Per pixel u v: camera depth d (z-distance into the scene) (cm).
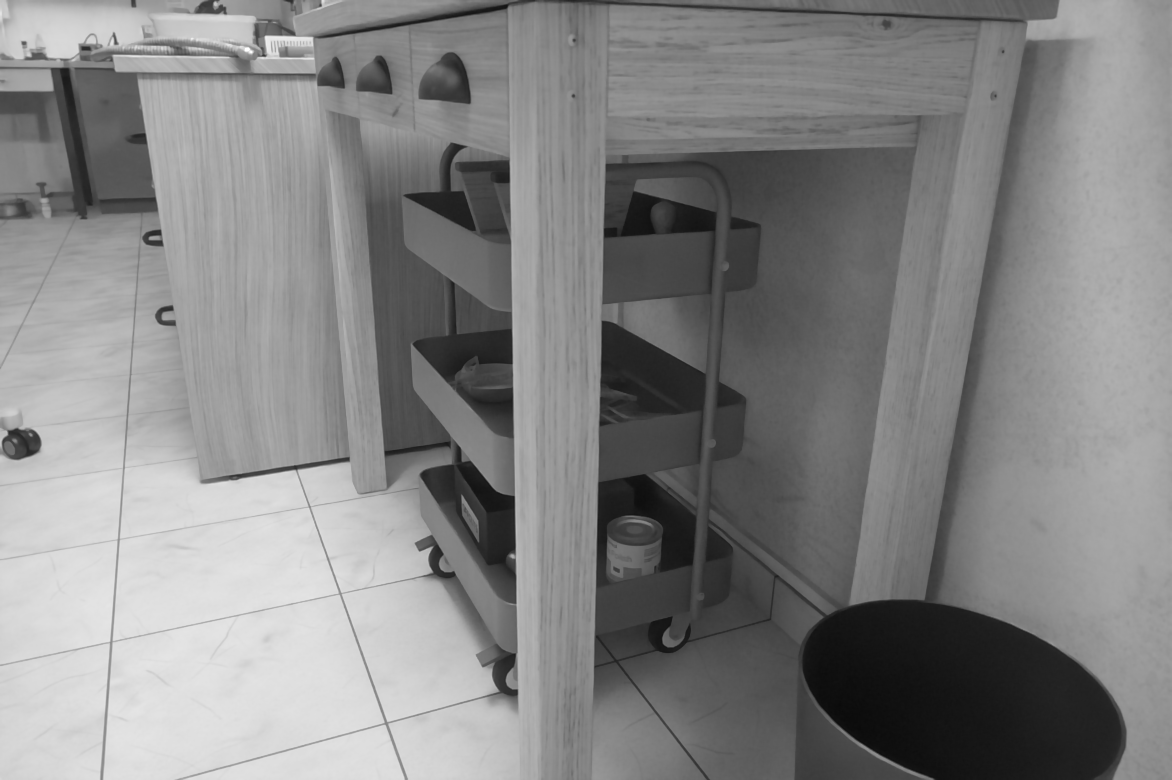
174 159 145.8
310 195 156.2
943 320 83.1
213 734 104.2
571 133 62.2
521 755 86.3
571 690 79.9
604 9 60.2
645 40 62.3
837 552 113.2
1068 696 73.9
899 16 70.3
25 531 148.8
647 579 107.4
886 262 98.2
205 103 144.8
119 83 444.1
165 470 171.9
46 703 108.9
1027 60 79.0
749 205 120.1
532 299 66.2
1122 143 72.2
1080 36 74.2
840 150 102.5
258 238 155.1
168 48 145.1
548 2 58.6
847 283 104.5
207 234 151.6
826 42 68.3
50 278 324.4
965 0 69.3
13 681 112.7
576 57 60.6
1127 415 75.0
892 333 87.7
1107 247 74.6
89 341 251.3
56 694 110.4
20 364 231.4
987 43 74.3
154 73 140.6
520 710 84.4
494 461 96.0
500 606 102.2
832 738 66.1
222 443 164.7
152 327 265.4
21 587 132.9
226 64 143.7
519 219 66.4
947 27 72.4
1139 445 74.4
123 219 450.0
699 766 100.2
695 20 63.3
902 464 88.9
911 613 81.6
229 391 162.0
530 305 66.8
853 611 80.4
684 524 124.8
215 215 151.1
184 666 115.9
